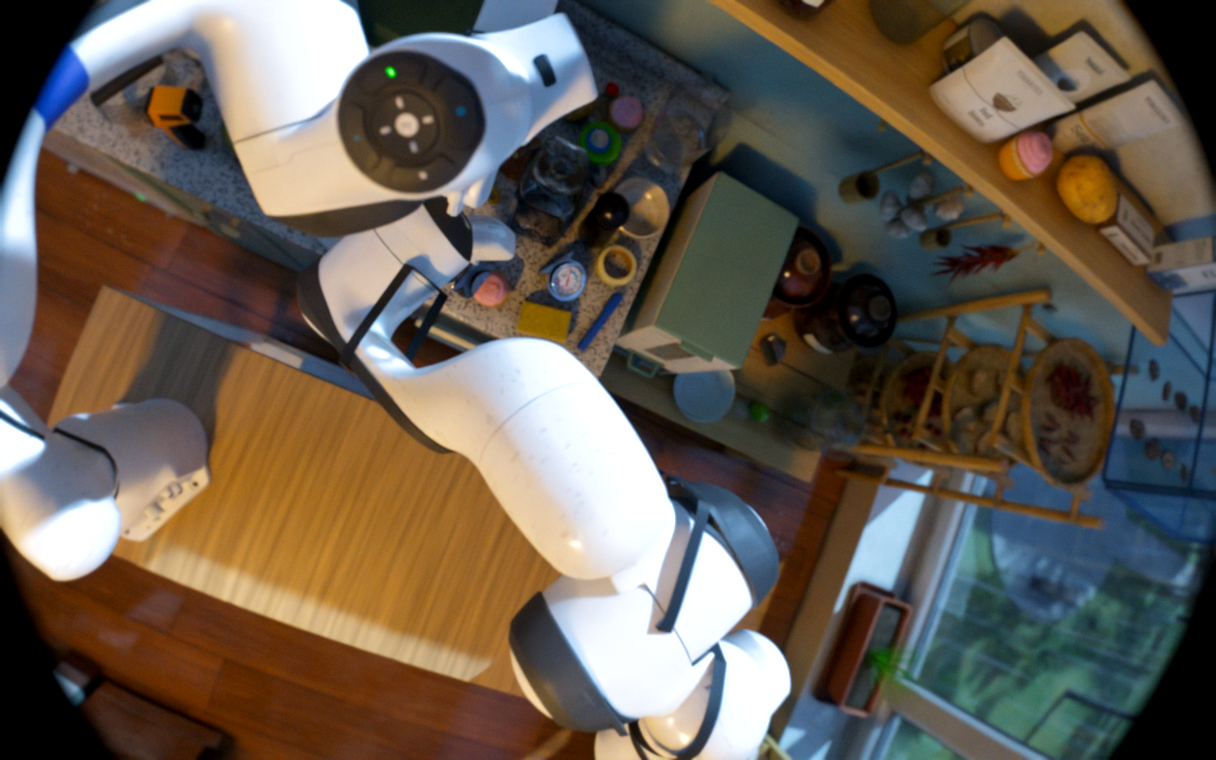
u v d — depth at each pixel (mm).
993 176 671
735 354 1013
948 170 952
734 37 878
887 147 970
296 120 285
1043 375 1138
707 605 373
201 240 1544
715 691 381
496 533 902
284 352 1468
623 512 331
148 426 666
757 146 1134
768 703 397
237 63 266
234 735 1502
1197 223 740
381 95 250
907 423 1546
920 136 648
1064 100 560
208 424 791
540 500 339
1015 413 1381
